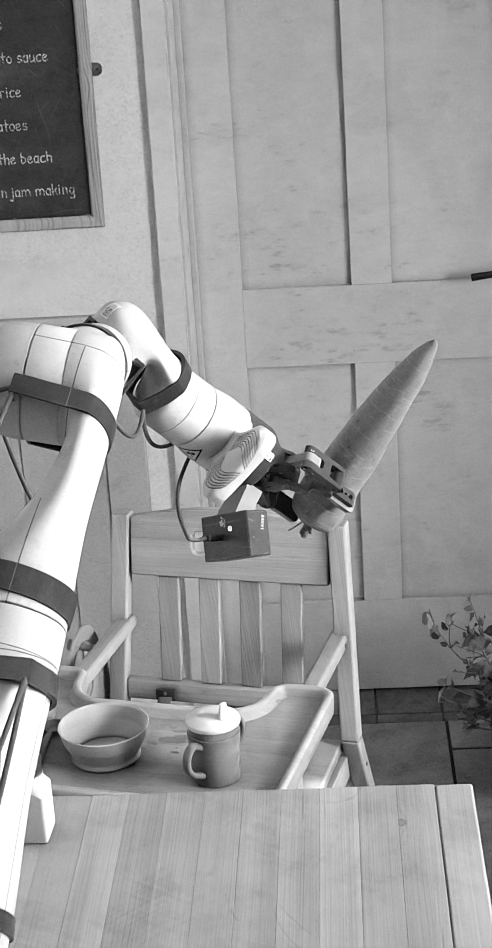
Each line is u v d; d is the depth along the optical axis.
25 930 1.756
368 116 3.718
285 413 3.964
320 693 2.518
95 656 2.747
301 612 2.789
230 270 3.844
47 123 3.588
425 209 3.793
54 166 3.618
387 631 4.119
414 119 3.729
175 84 3.617
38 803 1.892
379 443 1.821
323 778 2.717
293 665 2.811
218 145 3.753
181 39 3.672
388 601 4.093
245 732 2.443
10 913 1.190
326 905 1.765
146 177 3.624
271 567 2.783
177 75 3.674
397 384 1.800
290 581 2.778
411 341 3.880
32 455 3.834
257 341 3.896
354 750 2.805
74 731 2.421
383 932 1.714
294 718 2.472
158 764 2.372
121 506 3.865
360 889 1.788
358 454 1.823
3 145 3.608
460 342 3.875
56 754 2.416
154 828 1.926
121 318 1.636
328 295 3.853
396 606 4.097
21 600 1.244
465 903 1.752
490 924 1.715
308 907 1.764
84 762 2.359
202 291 3.863
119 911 1.778
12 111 3.583
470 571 4.073
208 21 3.665
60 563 1.272
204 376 3.899
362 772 2.828
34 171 3.623
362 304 3.857
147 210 3.647
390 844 1.865
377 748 3.913
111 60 3.546
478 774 3.776
